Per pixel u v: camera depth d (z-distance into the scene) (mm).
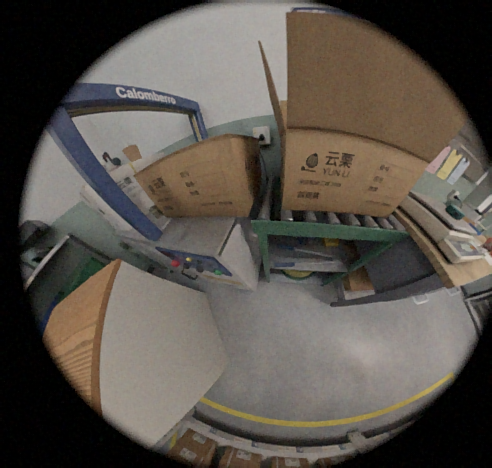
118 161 428
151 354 164
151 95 113
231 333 613
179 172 202
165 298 387
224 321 674
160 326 270
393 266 276
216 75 196
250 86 241
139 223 210
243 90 255
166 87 194
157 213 356
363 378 264
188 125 373
